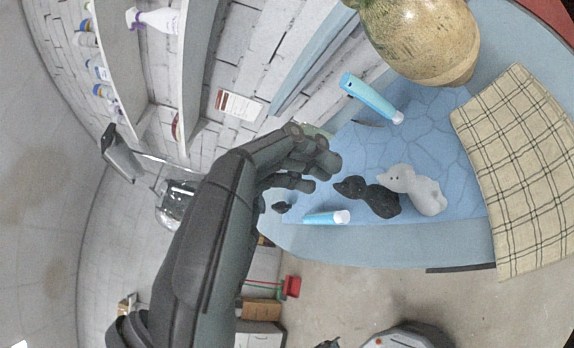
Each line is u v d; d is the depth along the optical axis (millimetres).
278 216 682
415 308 710
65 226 1073
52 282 701
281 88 539
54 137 775
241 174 84
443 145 194
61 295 792
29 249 474
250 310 1853
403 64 162
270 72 628
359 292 1150
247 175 86
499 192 99
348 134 430
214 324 52
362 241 290
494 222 97
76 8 212
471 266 460
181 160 1549
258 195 193
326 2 350
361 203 324
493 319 266
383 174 166
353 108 439
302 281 1865
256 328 1649
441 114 202
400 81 296
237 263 66
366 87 244
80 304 1069
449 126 187
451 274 615
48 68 431
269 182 185
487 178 115
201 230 66
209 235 65
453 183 169
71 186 1156
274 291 2310
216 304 55
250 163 91
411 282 823
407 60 151
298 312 1686
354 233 315
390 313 839
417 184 165
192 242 64
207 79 686
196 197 93
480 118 130
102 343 984
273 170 166
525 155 72
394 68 188
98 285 1338
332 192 423
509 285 279
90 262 1387
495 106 108
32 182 571
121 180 1917
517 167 81
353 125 420
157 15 306
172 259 69
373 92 249
